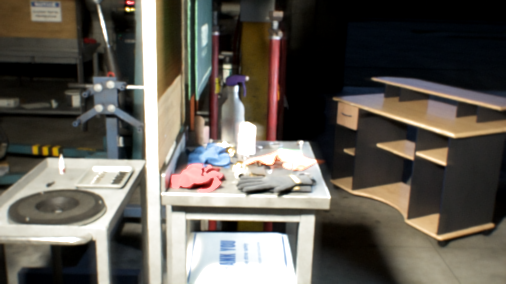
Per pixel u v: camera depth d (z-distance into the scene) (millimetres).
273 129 2603
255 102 3035
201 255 2081
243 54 2961
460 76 10821
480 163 3379
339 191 4292
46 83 8597
